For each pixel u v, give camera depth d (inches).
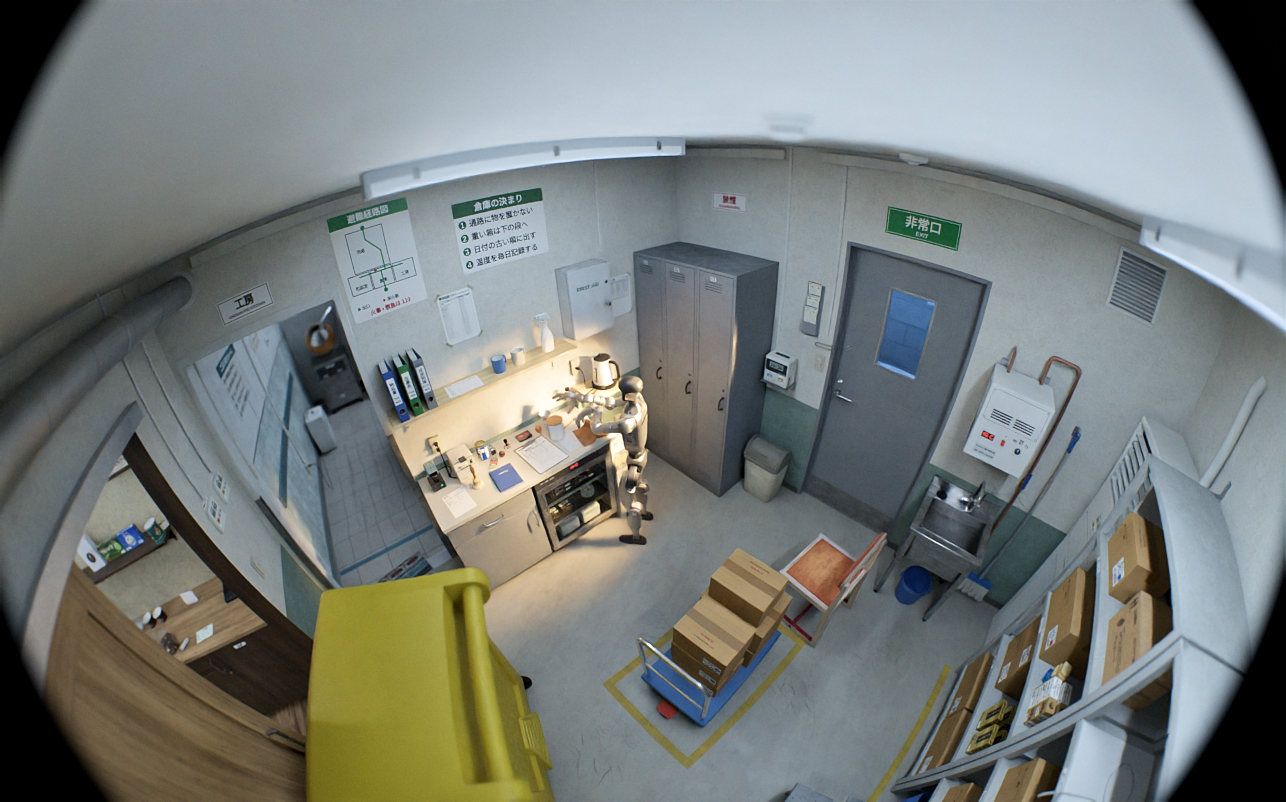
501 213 81.50
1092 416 46.70
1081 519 48.37
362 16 3.84
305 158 14.48
